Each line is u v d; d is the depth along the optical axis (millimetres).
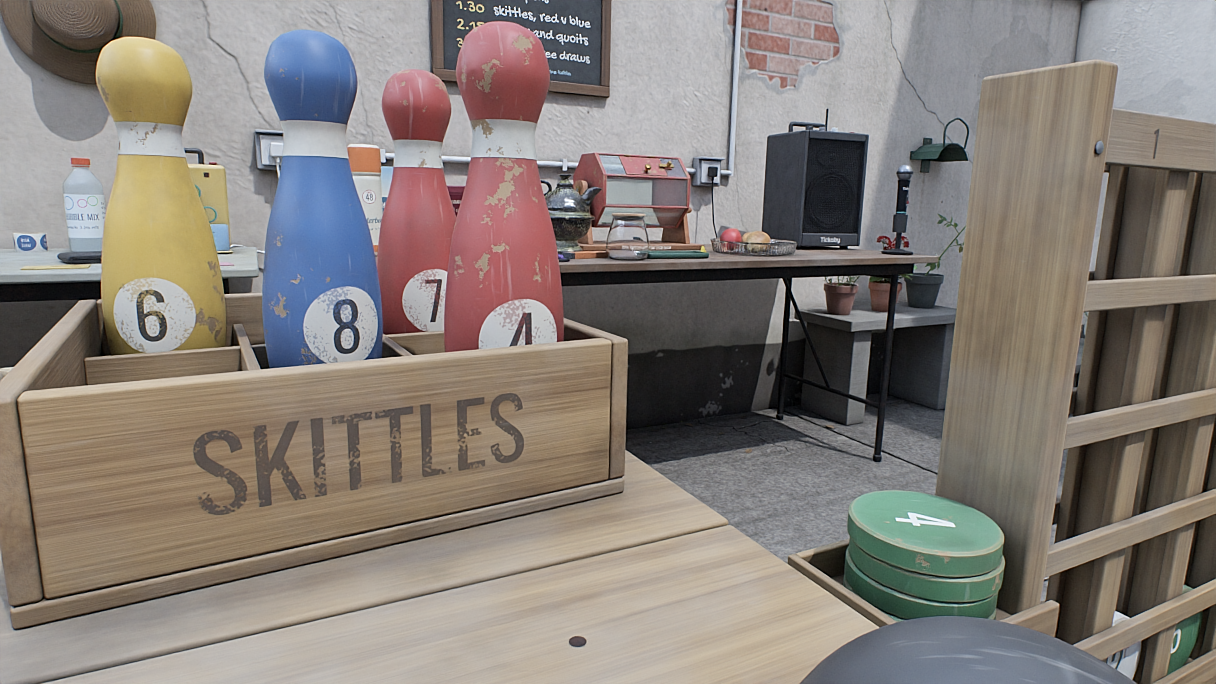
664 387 2855
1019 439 414
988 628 114
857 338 2839
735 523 1993
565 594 278
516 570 297
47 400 239
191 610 260
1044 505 412
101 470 250
